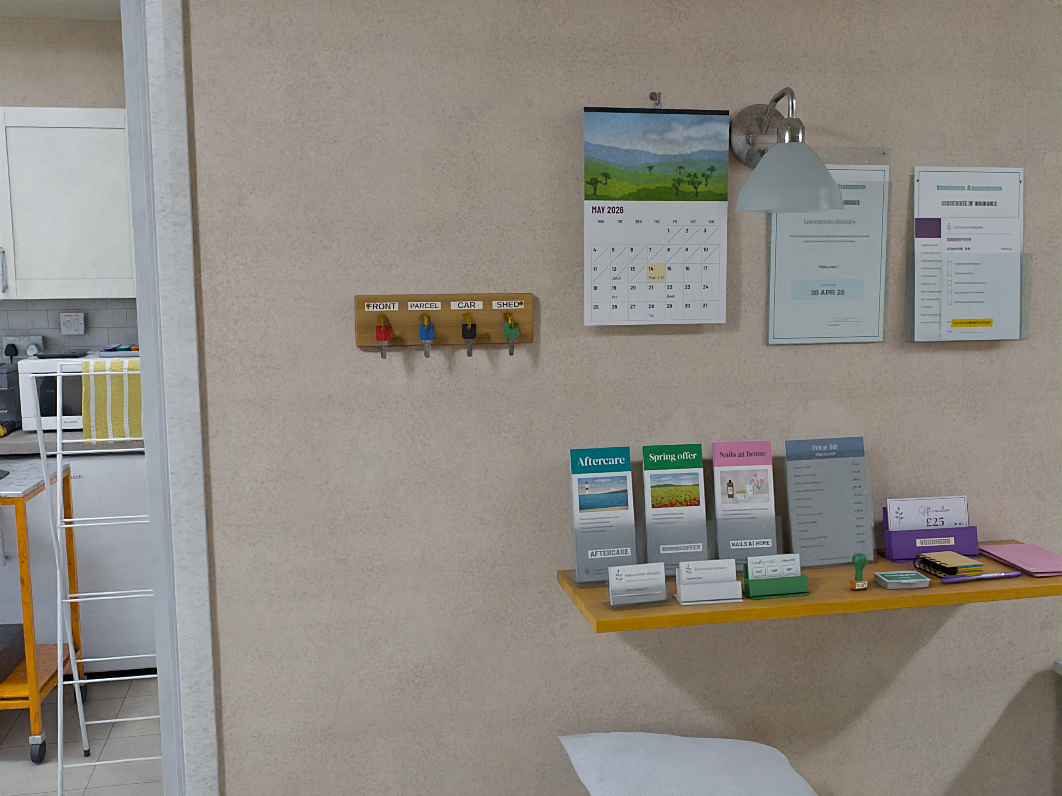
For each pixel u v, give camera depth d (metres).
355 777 1.718
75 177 3.876
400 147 1.604
